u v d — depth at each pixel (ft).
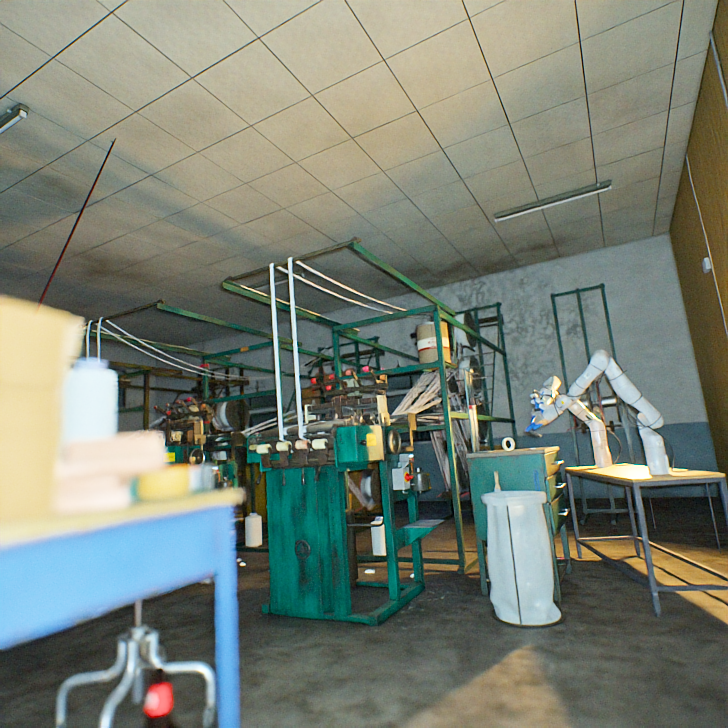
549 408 9.299
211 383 22.497
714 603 7.738
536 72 11.503
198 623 8.593
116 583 2.577
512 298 24.417
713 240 13.818
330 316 29.720
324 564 8.544
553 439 22.611
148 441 2.930
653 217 19.814
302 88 11.459
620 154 15.157
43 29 9.457
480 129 13.451
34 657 7.557
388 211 17.694
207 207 16.504
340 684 5.947
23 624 2.171
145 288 23.566
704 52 11.261
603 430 10.935
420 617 8.078
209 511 3.208
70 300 24.477
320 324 30.008
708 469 19.624
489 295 25.017
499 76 11.544
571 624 7.306
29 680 6.723
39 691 6.359
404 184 15.960
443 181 15.951
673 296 21.019
